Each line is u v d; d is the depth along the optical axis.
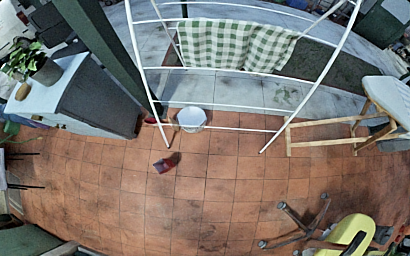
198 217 0.891
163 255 0.769
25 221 0.639
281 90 1.204
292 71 1.282
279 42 0.344
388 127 0.329
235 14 1.645
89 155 1.007
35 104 0.343
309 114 1.139
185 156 1.025
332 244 0.320
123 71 0.513
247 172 0.994
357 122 0.831
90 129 0.657
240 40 0.351
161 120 1.103
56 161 0.974
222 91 1.185
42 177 0.913
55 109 0.338
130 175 0.974
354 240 0.240
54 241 0.601
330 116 1.140
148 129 1.081
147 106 0.915
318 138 1.074
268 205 0.916
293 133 1.085
